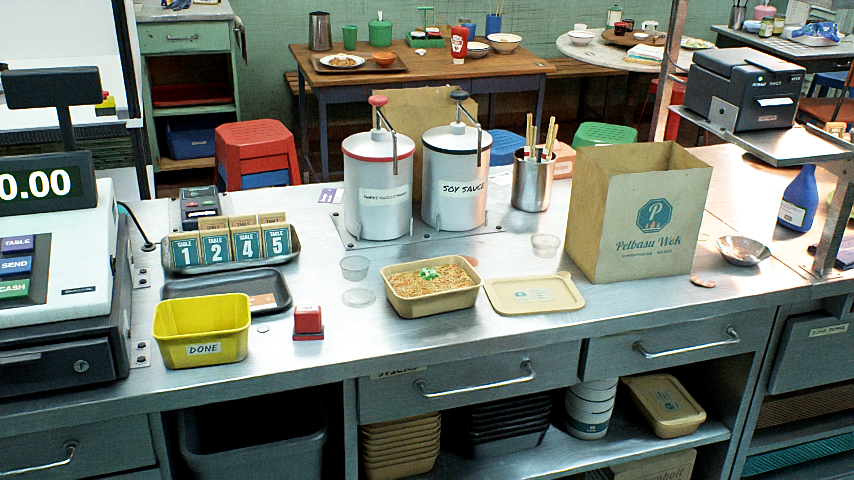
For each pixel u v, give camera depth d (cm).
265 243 156.1
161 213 176.9
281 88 449.9
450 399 147.1
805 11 459.1
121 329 122.0
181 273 150.9
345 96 338.5
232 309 133.9
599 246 150.0
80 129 266.3
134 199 338.4
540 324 140.9
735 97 153.1
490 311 144.3
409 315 140.0
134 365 126.1
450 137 166.8
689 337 159.9
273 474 150.7
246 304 132.7
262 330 136.2
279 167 315.1
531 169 177.9
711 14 516.5
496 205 186.2
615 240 150.5
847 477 207.4
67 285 120.7
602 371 156.5
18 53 337.0
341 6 439.0
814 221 183.6
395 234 167.6
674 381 190.7
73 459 123.7
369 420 143.3
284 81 448.6
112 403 119.3
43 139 263.5
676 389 188.8
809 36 410.6
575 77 465.5
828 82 473.9
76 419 118.6
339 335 135.9
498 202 187.8
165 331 131.3
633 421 185.7
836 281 158.7
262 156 311.6
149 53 373.2
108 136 270.1
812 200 174.0
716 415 188.2
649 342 156.8
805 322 169.1
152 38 368.8
